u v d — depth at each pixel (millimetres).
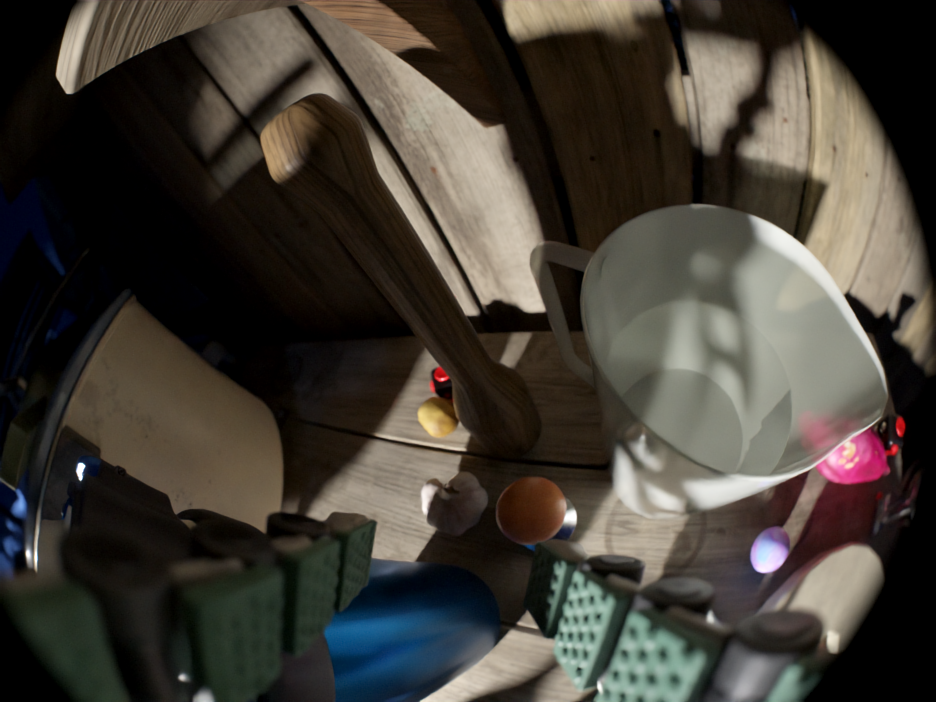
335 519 74
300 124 81
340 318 544
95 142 215
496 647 181
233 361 742
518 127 199
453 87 141
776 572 97
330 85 195
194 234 428
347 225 116
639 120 154
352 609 91
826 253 122
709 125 126
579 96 159
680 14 65
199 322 816
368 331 540
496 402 215
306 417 441
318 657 59
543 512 164
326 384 462
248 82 190
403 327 500
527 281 341
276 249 413
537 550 76
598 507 220
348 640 76
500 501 183
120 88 156
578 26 111
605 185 214
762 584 100
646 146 169
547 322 388
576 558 59
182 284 594
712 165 150
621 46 111
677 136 149
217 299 620
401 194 289
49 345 2630
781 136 88
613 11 90
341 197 106
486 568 230
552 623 53
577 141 192
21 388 117
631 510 204
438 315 159
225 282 543
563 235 275
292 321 600
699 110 122
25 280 1135
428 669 99
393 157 260
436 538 265
